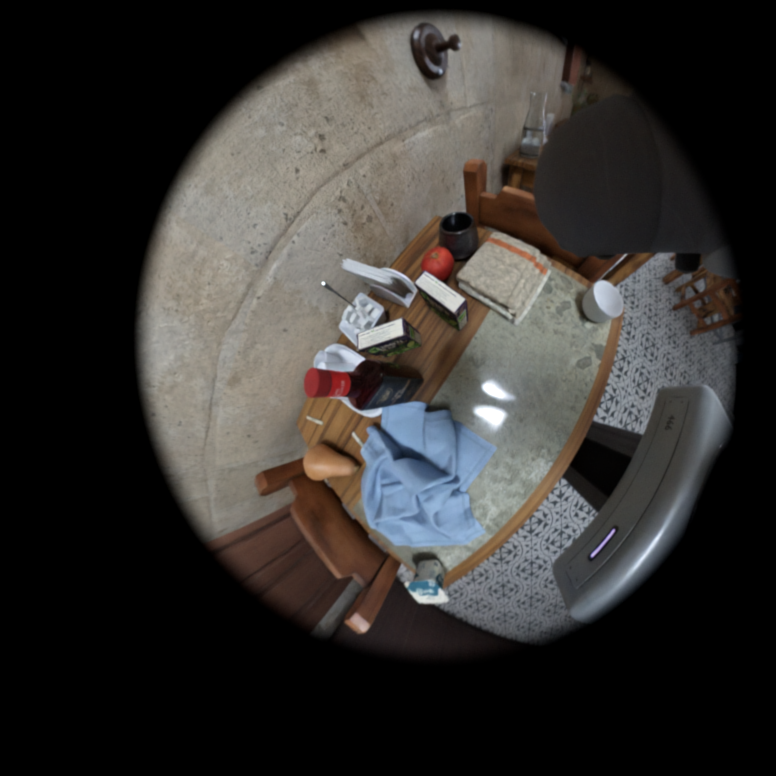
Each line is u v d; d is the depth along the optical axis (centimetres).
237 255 9.8
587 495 23.2
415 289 28.1
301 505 15.1
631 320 73.8
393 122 14.4
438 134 21.2
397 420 23.1
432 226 33.8
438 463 17.8
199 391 8.5
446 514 15.1
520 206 21.6
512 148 43.2
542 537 52.5
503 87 18.3
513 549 54.1
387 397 15.2
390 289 24.2
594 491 22.2
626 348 71.1
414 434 21.8
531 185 46.3
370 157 16.7
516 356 21.7
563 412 17.8
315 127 8.4
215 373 10.9
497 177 49.3
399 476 16.1
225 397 12.9
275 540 36.9
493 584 45.3
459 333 24.9
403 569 60.2
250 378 16.9
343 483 21.7
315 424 26.6
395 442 22.0
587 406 17.0
